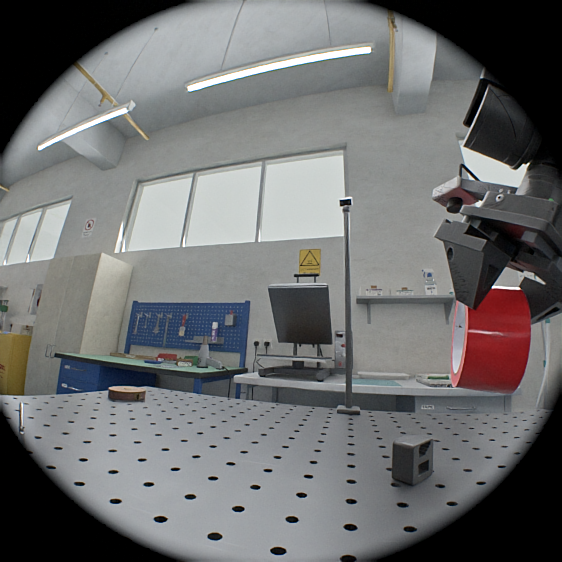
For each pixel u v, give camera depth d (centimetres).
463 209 18.8
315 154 285.7
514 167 17.6
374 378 173.1
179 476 28.0
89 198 365.2
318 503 24.1
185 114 339.9
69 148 396.0
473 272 16.9
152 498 22.4
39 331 254.8
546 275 15.5
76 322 241.6
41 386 233.7
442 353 192.7
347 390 70.6
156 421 49.5
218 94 308.9
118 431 40.7
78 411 48.4
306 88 296.4
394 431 50.9
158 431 43.6
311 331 187.0
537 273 16.9
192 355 248.3
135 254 304.9
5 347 265.4
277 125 302.8
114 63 257.0
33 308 332.9
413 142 249.1
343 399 202.9
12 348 263.9
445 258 211.4
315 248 245.3
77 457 28.1
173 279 279.2
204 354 196.6
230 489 26.2
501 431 45.5
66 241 352.8
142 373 226.4
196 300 264.1
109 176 366.1
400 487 27.1
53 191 405.6
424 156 241.7
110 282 267.8
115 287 274.0
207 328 247.6
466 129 237.5
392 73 209.0
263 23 222.3
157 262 291.9
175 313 261.9
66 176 406.1
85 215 356.1
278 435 47.0
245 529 19.2
